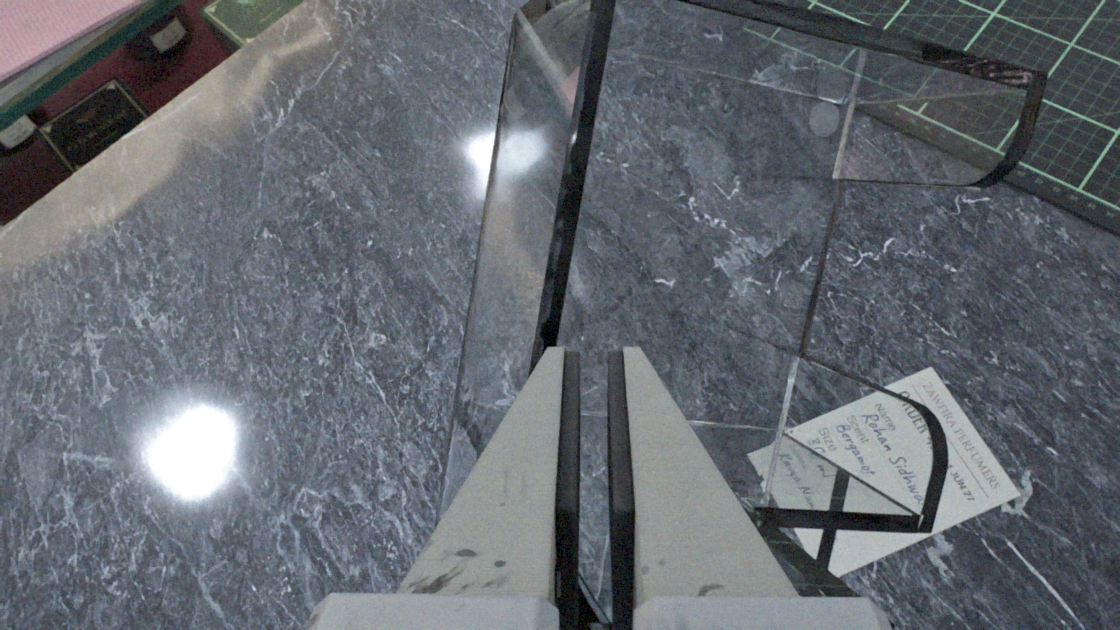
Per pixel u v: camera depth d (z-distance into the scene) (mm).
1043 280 445
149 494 450
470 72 567
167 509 445
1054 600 372
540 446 85
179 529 439
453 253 499
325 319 489
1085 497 391
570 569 81
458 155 534
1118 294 436
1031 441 406
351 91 572
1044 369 422
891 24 538
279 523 434
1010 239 458
